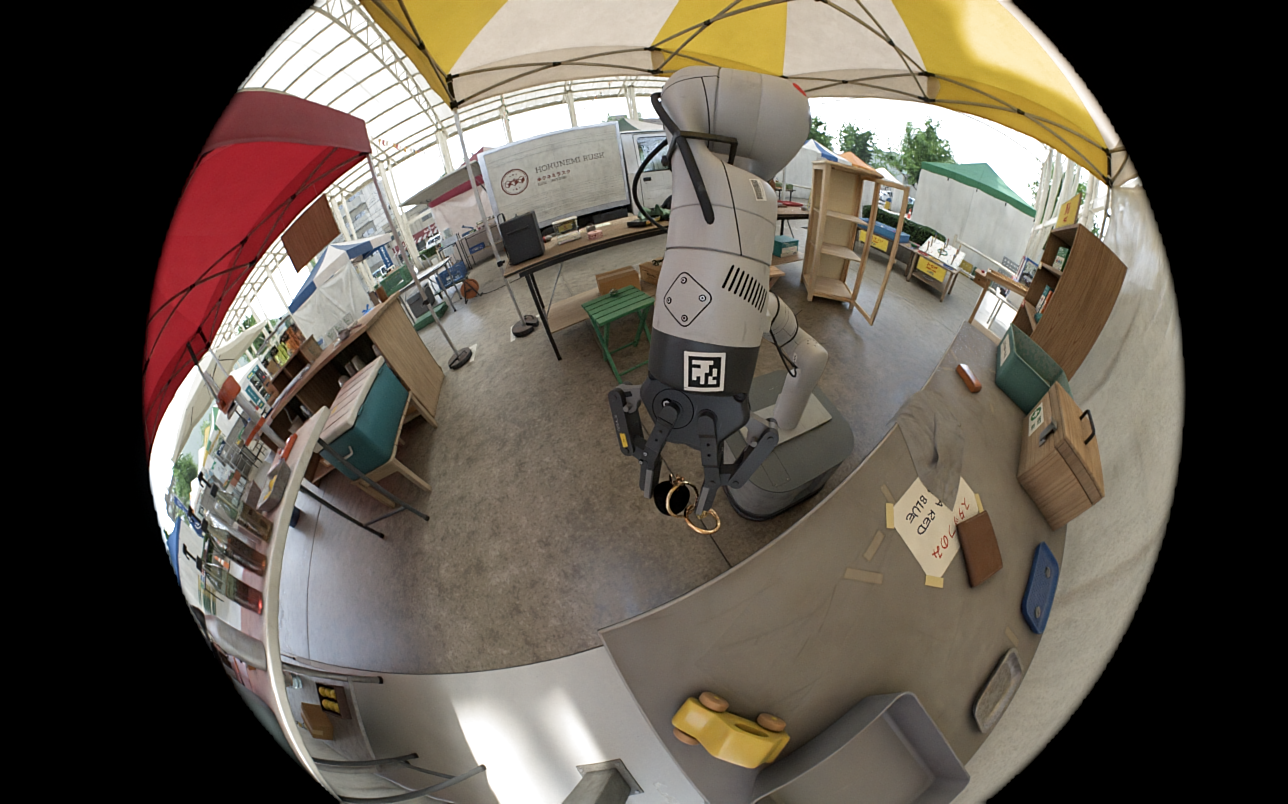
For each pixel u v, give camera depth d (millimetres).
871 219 1292
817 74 1005
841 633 182
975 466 263
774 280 1499
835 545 264
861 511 286
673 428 203
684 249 137
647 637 220
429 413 1451
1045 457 137
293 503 221
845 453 757
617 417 216
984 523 182
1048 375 264
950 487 259
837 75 881
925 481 280
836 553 256
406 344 1326
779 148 114
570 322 1682
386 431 874
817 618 205
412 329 1442
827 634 187
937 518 237
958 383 401
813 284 1889
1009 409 308
